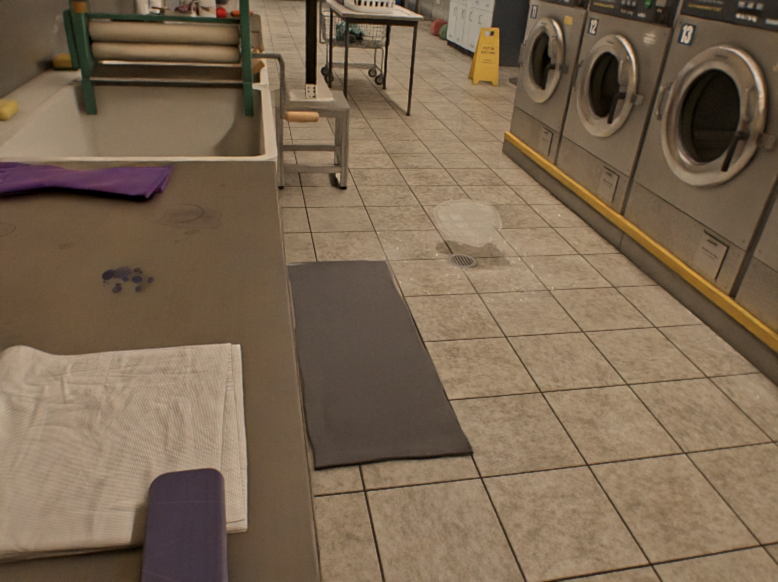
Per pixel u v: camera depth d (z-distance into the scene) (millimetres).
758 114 2058
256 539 371
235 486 402
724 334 2286
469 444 1696
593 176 3193
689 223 2482
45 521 363
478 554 1395
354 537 1413
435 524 1462
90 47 1490
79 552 352
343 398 1841
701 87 2440
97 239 715
